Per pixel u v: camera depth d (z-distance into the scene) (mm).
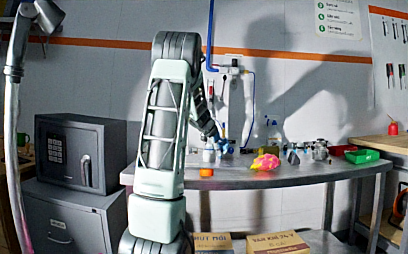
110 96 1371
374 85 1763
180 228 388
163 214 359
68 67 1332
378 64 1803
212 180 818
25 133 1069
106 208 685
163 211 361
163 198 379
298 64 1676
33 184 666
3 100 1147
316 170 962
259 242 1096
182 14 1571
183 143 468
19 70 348
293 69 1661
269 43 1661
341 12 1836
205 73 1531
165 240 341
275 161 969
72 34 1376
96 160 811
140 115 1391
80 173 780
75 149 797
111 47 1426
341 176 921
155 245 335
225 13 1636
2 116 1121
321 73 1701
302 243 1071
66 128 805
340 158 1163
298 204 1481
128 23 1481
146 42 1484
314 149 1179
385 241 1093
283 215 1445
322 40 1753
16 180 300
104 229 648
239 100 1544
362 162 1033
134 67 1439
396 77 1822
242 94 1555
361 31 1848
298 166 1042
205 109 867
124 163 1071
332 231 1484
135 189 379
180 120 459
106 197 780
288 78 1641
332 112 1662
